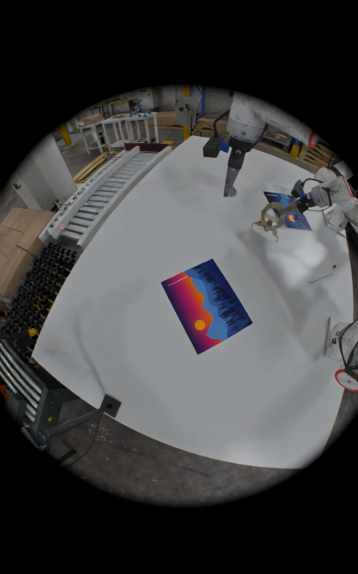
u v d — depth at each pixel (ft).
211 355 1.789
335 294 1.991
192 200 2.591
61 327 1.906
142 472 3.361
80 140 11.381
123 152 4.762
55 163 4.286
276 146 9.621
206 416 1.559
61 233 3.418
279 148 9.502
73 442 3.592
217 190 2.691
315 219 2.514
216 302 1.989
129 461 3.495
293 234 2.355
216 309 1.960
